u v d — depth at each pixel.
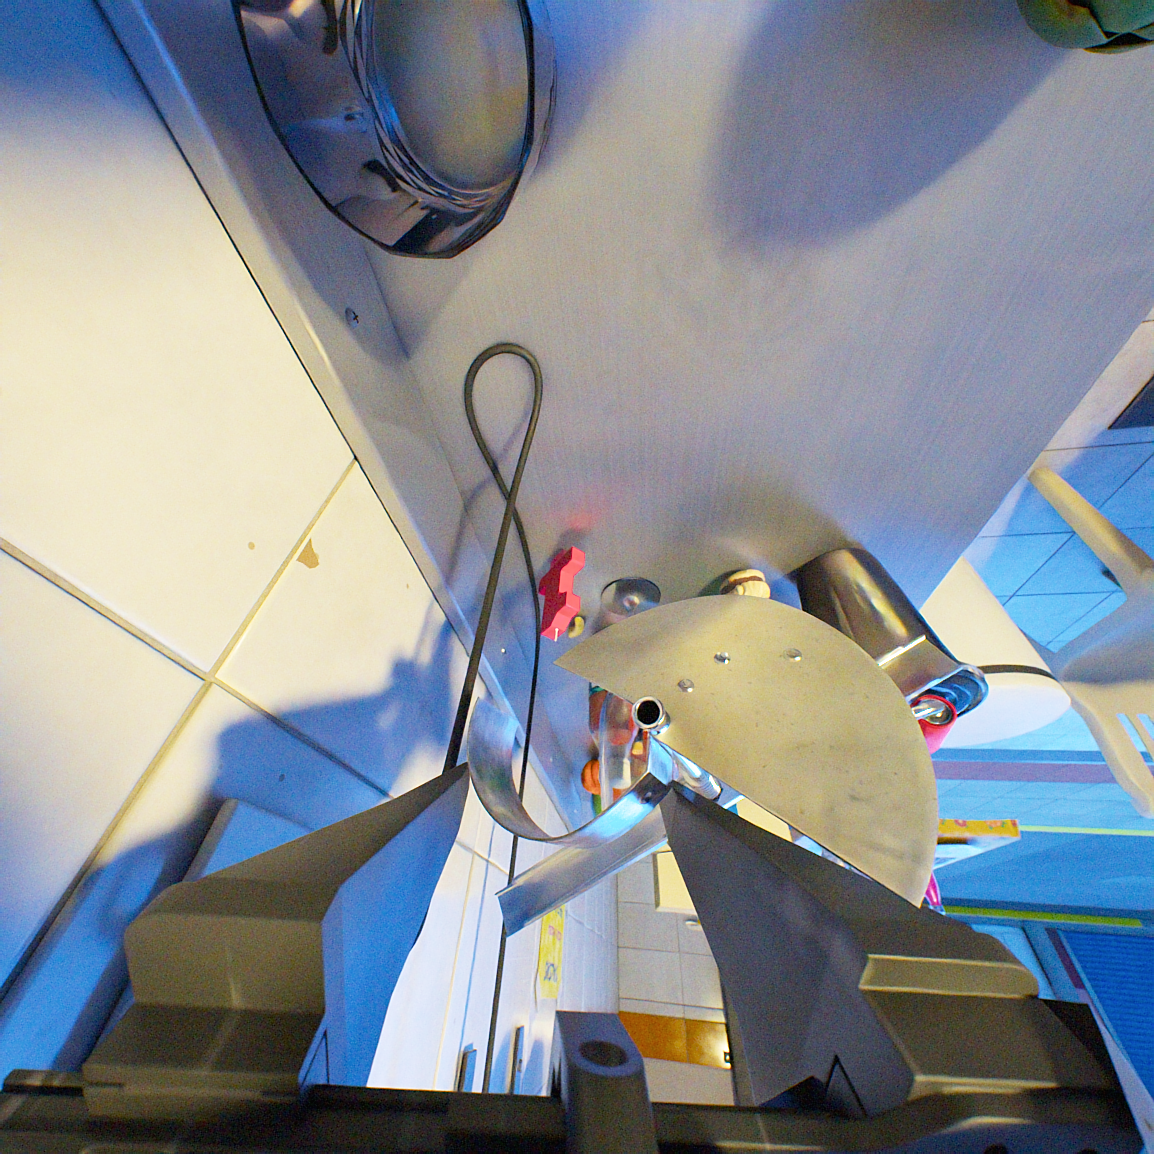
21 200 0.107
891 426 0.277
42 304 0.111
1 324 0.103
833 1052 0.070
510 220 0.213
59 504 0.112
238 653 0.161
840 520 0.336
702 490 0.325
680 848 0.125
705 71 0.173
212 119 0.142
